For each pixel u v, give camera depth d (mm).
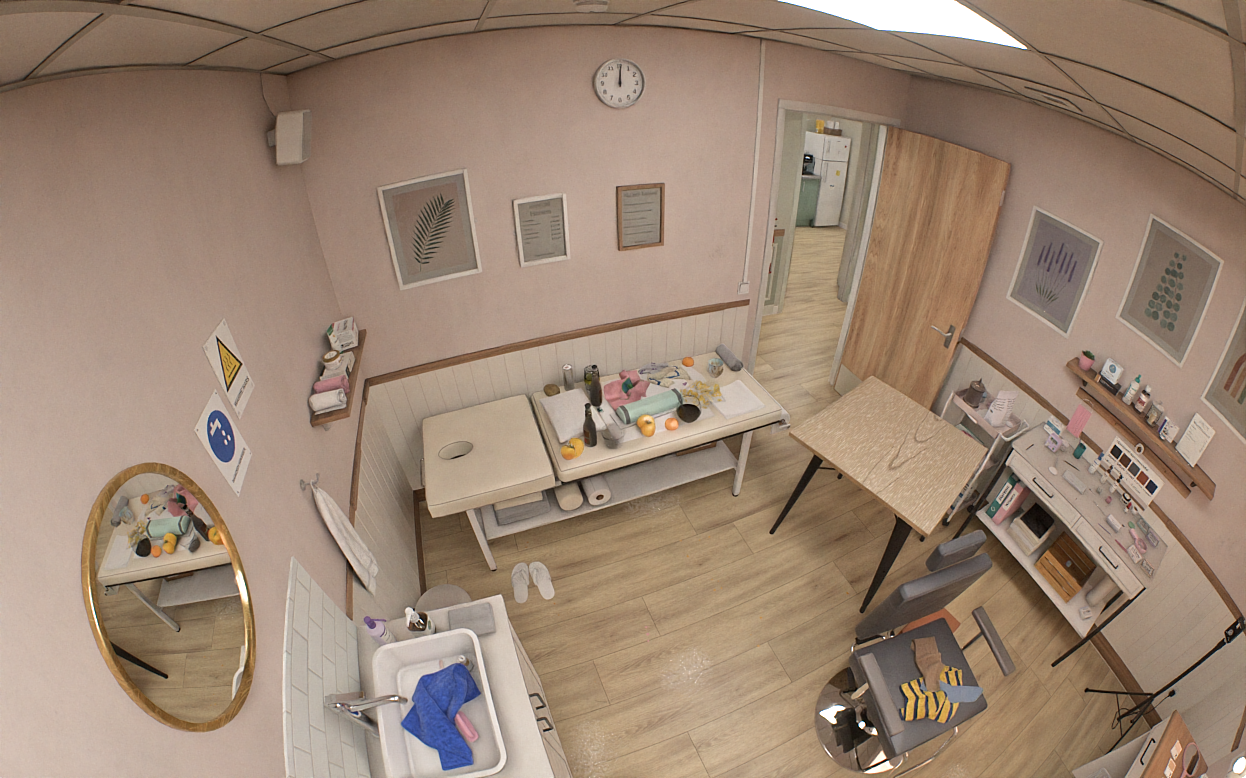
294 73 1239
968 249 2111
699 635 2126
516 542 2577
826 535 2561
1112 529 1387
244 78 880
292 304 1341
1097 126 1183
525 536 2612
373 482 1929
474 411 2429
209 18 379
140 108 429
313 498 1235
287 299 1299
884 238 2725
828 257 6130
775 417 2425
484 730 1011
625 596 2311
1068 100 995
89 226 356
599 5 1040
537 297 2307
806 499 2785
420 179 1726
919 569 2311
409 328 2136
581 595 2316
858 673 1457
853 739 1599
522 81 1651
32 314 244
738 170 2255
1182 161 740
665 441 2242
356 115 1469
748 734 1714
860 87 2133
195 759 356
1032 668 1678
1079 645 1483
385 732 895
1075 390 1783
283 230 1294
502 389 2547
